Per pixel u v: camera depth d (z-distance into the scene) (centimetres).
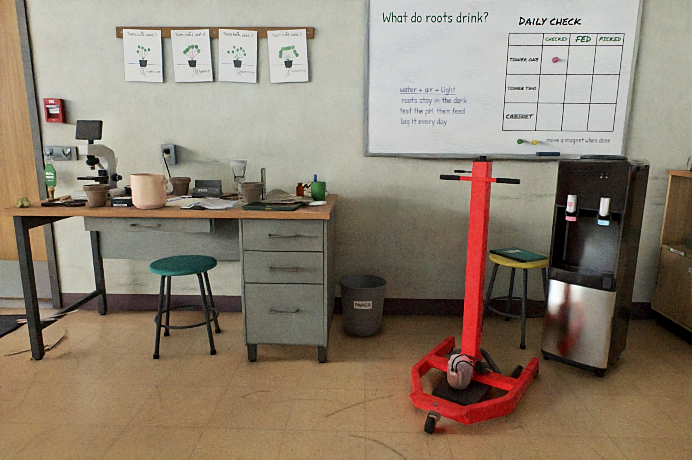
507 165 279.0
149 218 218.2
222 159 283.1
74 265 299.2
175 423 184.8
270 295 224.0
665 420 189.1
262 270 221.6
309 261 220.1
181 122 279.4
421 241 289.7
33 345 232.7
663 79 267.0
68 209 216.4
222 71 271.5
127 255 285.9
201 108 277.4
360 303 259.1
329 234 234.1
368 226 288.8
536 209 283.8
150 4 266.7
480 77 268.2
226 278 298.0
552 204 282.9
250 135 279.8
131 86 276.0
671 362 237.6
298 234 217.7
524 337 250.9
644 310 294.1
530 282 293.0
